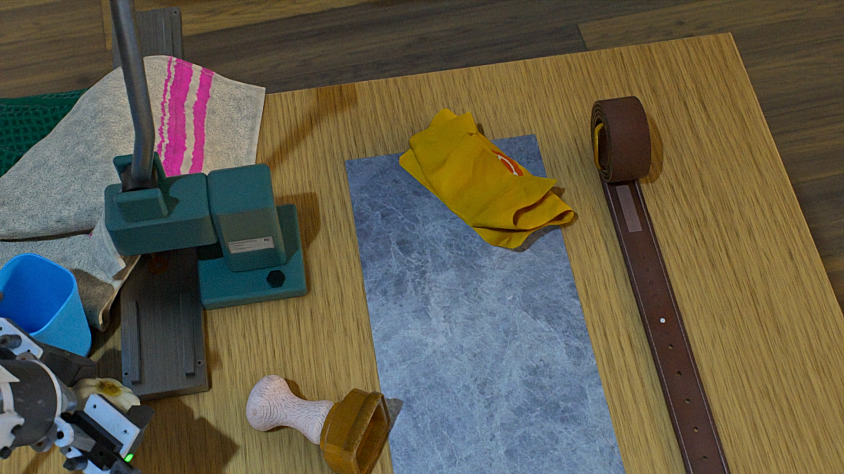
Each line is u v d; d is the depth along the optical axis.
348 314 0.978
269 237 0.937
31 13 2.380
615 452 0.911
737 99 1.092
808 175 2.152
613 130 0.982
